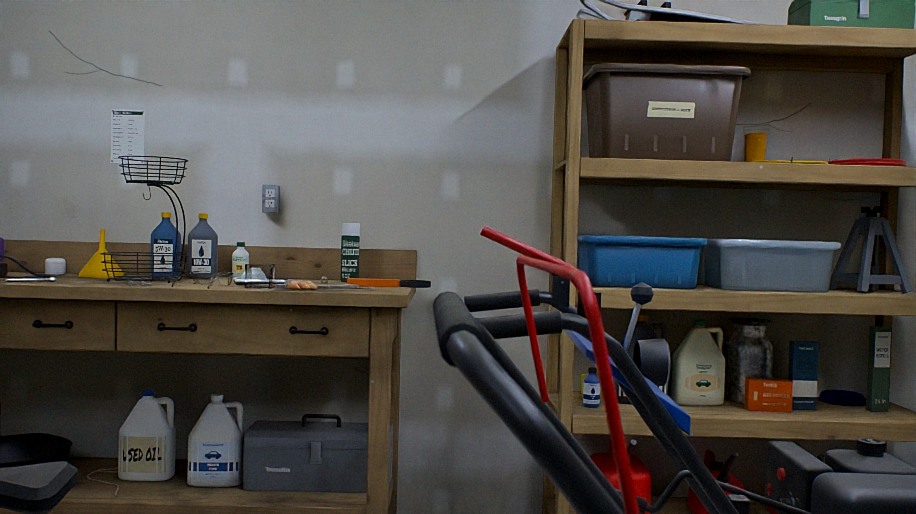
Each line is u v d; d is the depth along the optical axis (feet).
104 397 10.727
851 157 10.727
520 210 10.704
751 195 10.730
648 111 9.383
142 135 10.615
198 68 10.599
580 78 9.203
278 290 8.665
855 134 10.718
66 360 10.706
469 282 10.728
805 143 10.715
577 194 9.246
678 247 9.568
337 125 10.642
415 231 10.699
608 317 10.763
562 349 9.310
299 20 10.592
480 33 10.622
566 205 9.281
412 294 9.716
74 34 10.568
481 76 10.641
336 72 10.619
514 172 10.687
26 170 10.619
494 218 10.704
